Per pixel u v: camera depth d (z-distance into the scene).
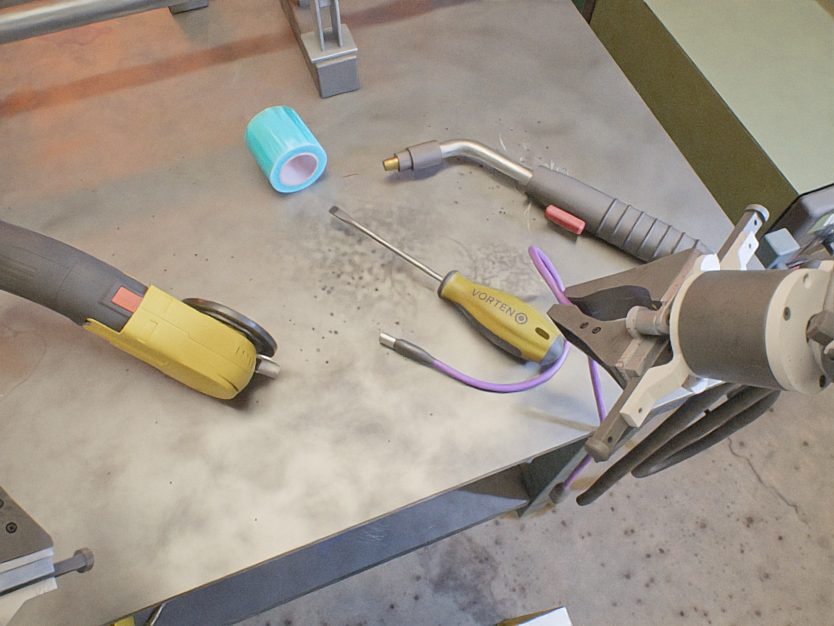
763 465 1.370
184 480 0.454
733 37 0.775
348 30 0.600
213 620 1.046
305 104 0.616
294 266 0.534
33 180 0.571
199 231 0.549
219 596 1.062
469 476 0.458
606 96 0.627
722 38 0.774
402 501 0.449
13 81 0.624
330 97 0.621
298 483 0.454
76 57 0.640
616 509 1.324
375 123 0.607
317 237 0.548
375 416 0.477
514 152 0.593
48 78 0.627
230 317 0.425
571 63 0.646
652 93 0.847
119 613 0.415
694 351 0.314
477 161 0.588
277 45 0.652
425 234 0.551
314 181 0.575
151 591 0.421
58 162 0.580
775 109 0.723
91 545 0.433
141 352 0.429
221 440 0.467
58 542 0.434
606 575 1.266
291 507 0.446
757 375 0.293
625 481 1.350
